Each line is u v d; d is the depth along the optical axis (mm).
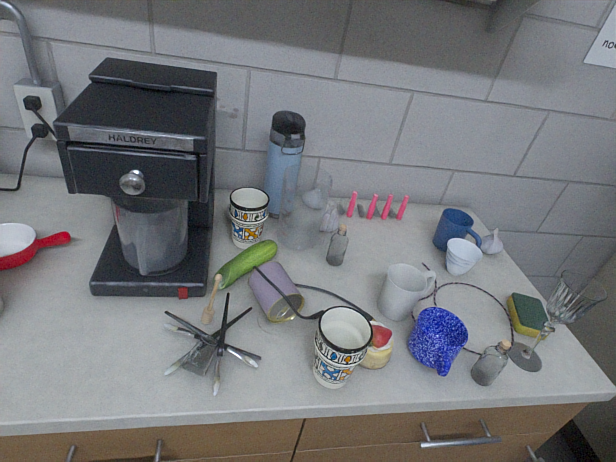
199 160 563
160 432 610
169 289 698
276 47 844
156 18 777
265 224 946
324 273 843
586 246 1410
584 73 988
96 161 533
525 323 784
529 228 1309
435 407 657
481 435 808
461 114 1009
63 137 512
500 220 1266
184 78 678
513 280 945
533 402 702
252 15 799
